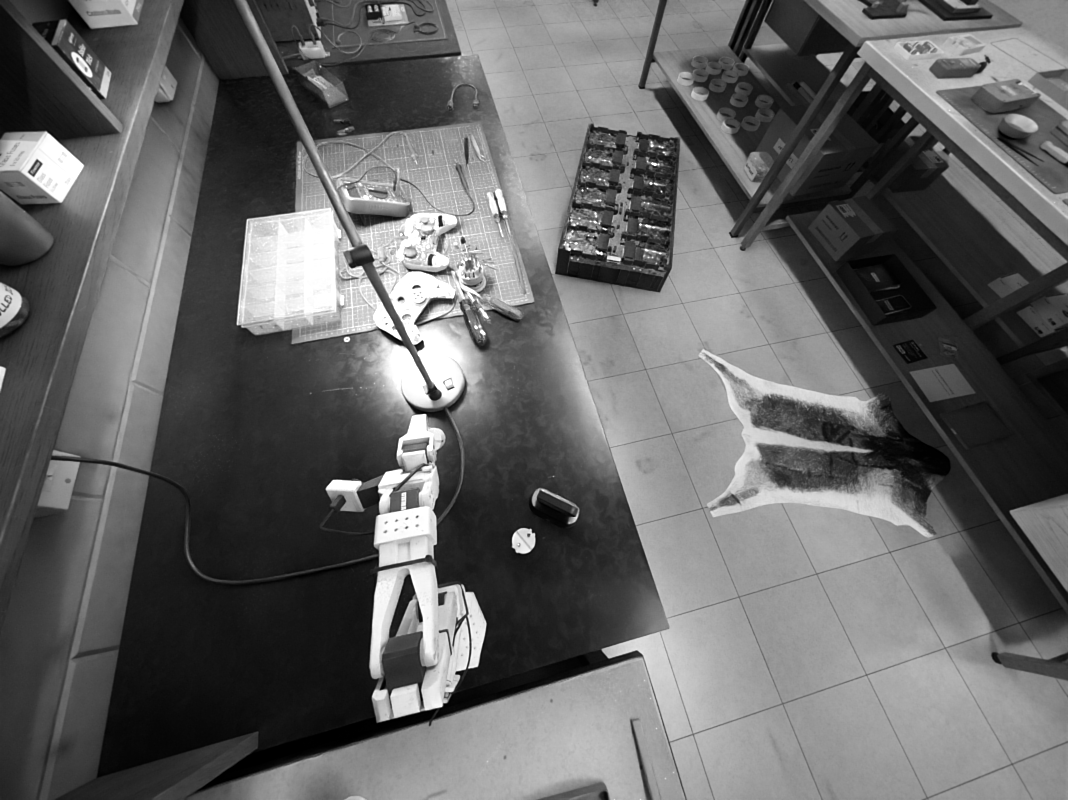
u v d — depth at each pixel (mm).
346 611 520
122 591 519
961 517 1348
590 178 1837
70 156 449
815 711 1100
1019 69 1098
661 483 1365
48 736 412
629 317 1667
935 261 1870
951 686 1136
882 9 1209
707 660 1144
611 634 519
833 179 1739
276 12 1058
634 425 1455
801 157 1446
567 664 748
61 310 376
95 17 586
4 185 412
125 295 618
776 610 1206
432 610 313
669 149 1954
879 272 1572
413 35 1158
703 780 1029
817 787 1030
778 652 1159
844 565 1269
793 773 1041
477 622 506
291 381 662
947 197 1800
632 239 1675
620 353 1588
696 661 1142
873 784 1036
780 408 1503
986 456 1277
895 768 1052
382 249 768
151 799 329
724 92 2113
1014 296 1379
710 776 1033
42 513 428
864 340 1657
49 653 428
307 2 1058
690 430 1454
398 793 445
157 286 687
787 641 1172
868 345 1646
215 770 395
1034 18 1203
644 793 452
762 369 1578
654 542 1280
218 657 494
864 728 1087
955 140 985
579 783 454
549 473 609
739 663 1144
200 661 491
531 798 447
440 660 313
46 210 432
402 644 298
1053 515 969
